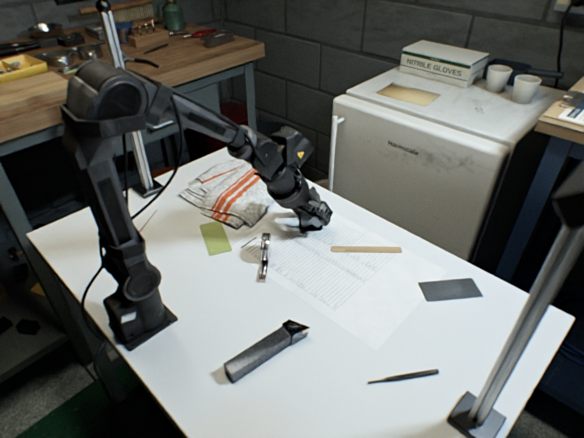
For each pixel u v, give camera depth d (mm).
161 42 1442
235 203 977
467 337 719
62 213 1911
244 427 602
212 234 938
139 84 506
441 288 806
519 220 977
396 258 874
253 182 1046
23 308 1454
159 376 666
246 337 723
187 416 615
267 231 946
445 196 1078
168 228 958
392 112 1105
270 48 1969
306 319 752
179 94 546
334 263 863
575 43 1173
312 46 1798
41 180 1782
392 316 755
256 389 647
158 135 1319
